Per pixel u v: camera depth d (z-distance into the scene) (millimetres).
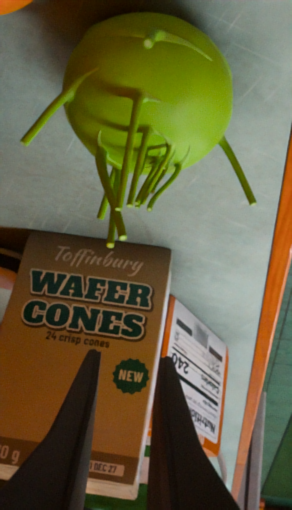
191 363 668
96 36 326
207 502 102
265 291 623
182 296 659
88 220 555
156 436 127
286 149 436
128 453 480
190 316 684
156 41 315
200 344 693
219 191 489
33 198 537
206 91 326
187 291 647
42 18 368
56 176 504
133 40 316
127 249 573
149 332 531
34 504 98
